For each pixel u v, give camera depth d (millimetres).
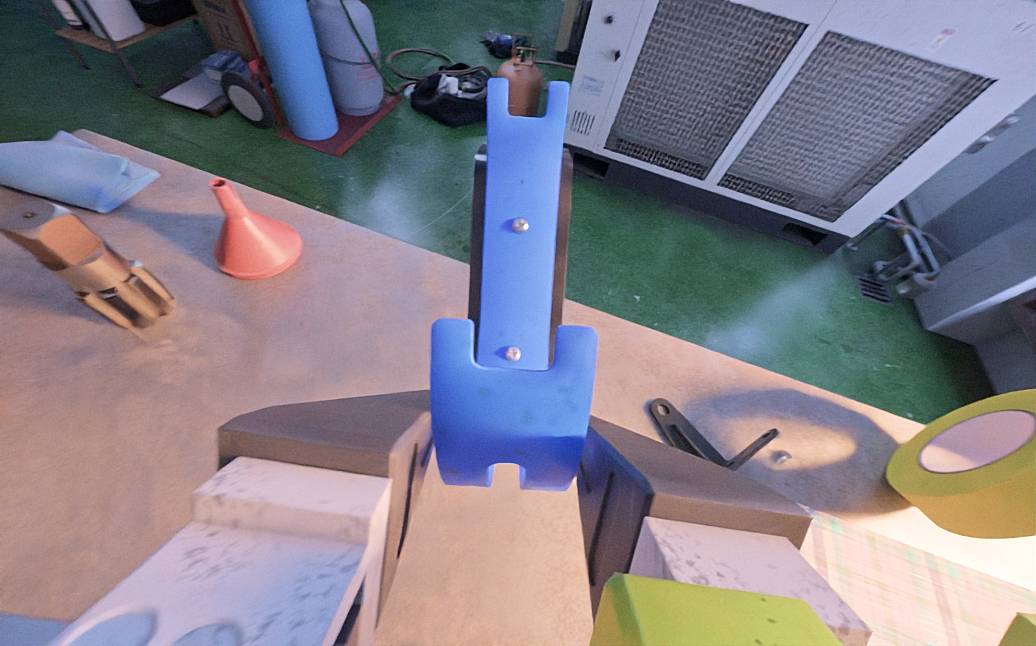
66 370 296
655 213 1887
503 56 2579
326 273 382
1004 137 1879
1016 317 1441
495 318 186
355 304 367
